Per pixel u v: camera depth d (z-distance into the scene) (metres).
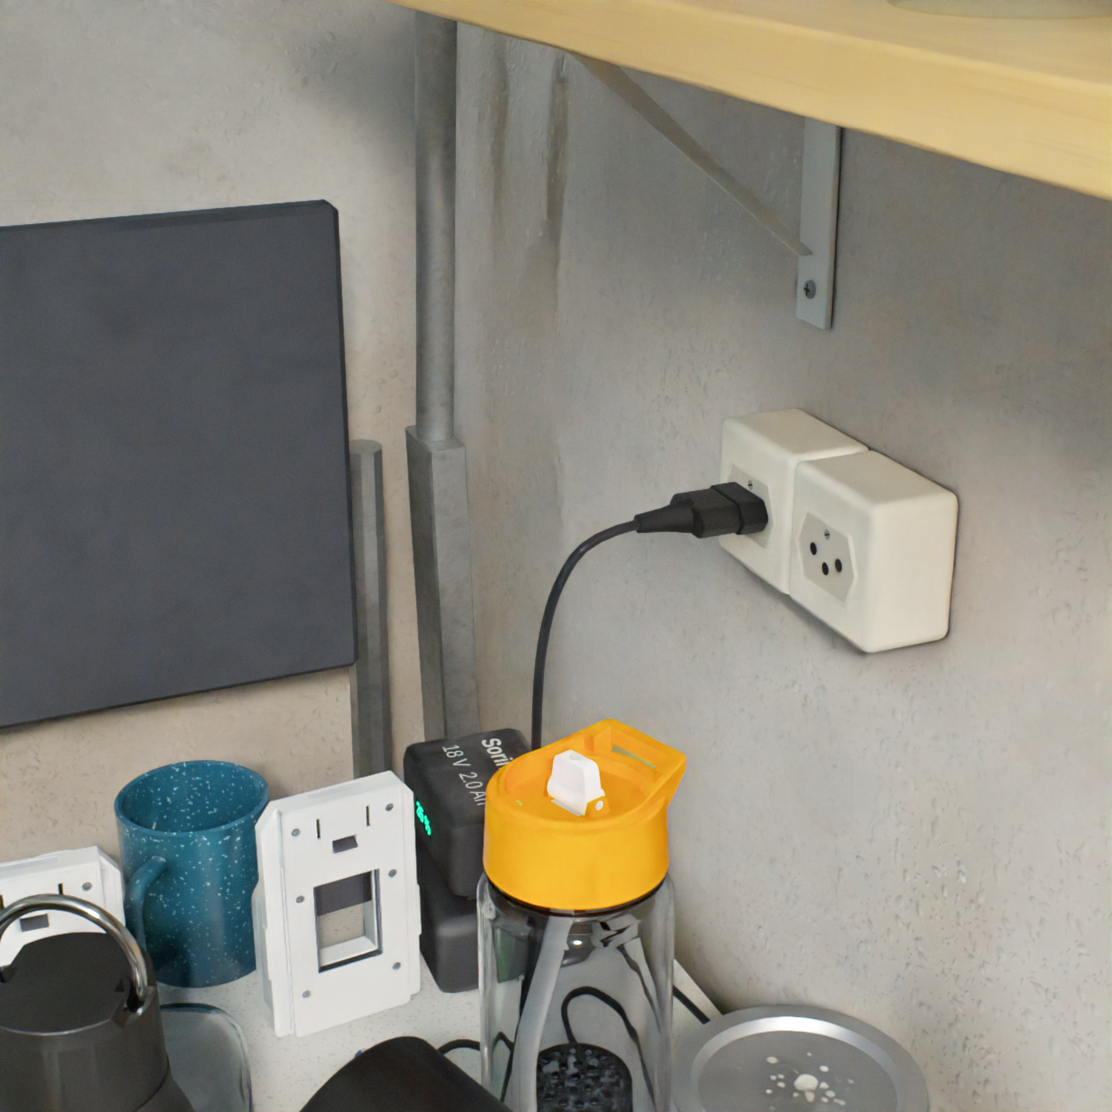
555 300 1.038
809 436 0.758
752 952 0.928
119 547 0.980
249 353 0.970
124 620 0.996
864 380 0.748
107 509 0.970
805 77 0.375
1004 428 0.664
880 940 0.805
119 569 0.985
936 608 0.708
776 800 0.878
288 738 1.306
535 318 1.070
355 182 1.184
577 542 1.063
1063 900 0.675
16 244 0.903
